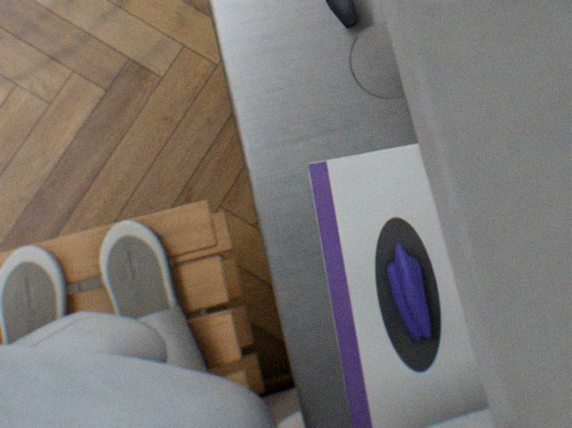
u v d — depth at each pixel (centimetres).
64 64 163.9
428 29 16.4
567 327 15.5
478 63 16.4
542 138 16.2
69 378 53.4
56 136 161.0
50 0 166.2
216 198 161.5
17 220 157.1
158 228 117.0
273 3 80.0
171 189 161.0
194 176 161.9
